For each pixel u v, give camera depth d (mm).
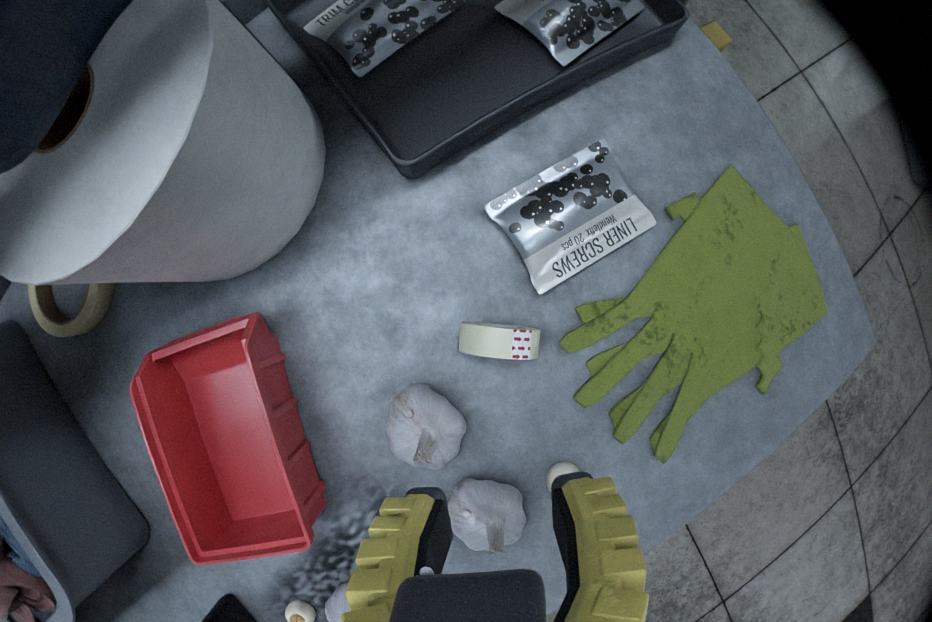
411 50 343
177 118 183
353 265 384
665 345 362
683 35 311
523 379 385
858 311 331
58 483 373
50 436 395
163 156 187
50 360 435
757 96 1017
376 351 394
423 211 371
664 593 1315
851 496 1181
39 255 202
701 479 381
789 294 337
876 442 1137
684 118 329
